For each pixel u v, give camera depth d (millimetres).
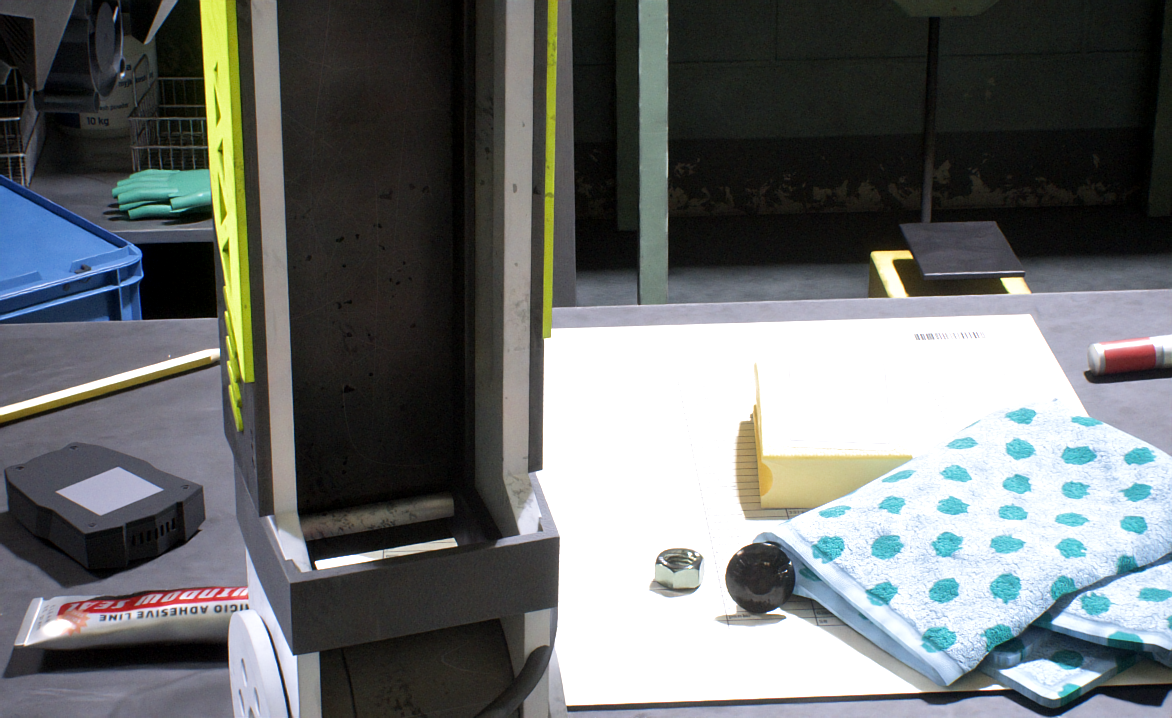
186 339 1226
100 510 1004
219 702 902
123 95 3578
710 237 3813
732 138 3857
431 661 547
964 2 3389
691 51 3798
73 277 2798
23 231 2940
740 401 1142
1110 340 1210
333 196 525
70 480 1030
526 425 533
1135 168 3911
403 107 521
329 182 523
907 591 929
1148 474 977
